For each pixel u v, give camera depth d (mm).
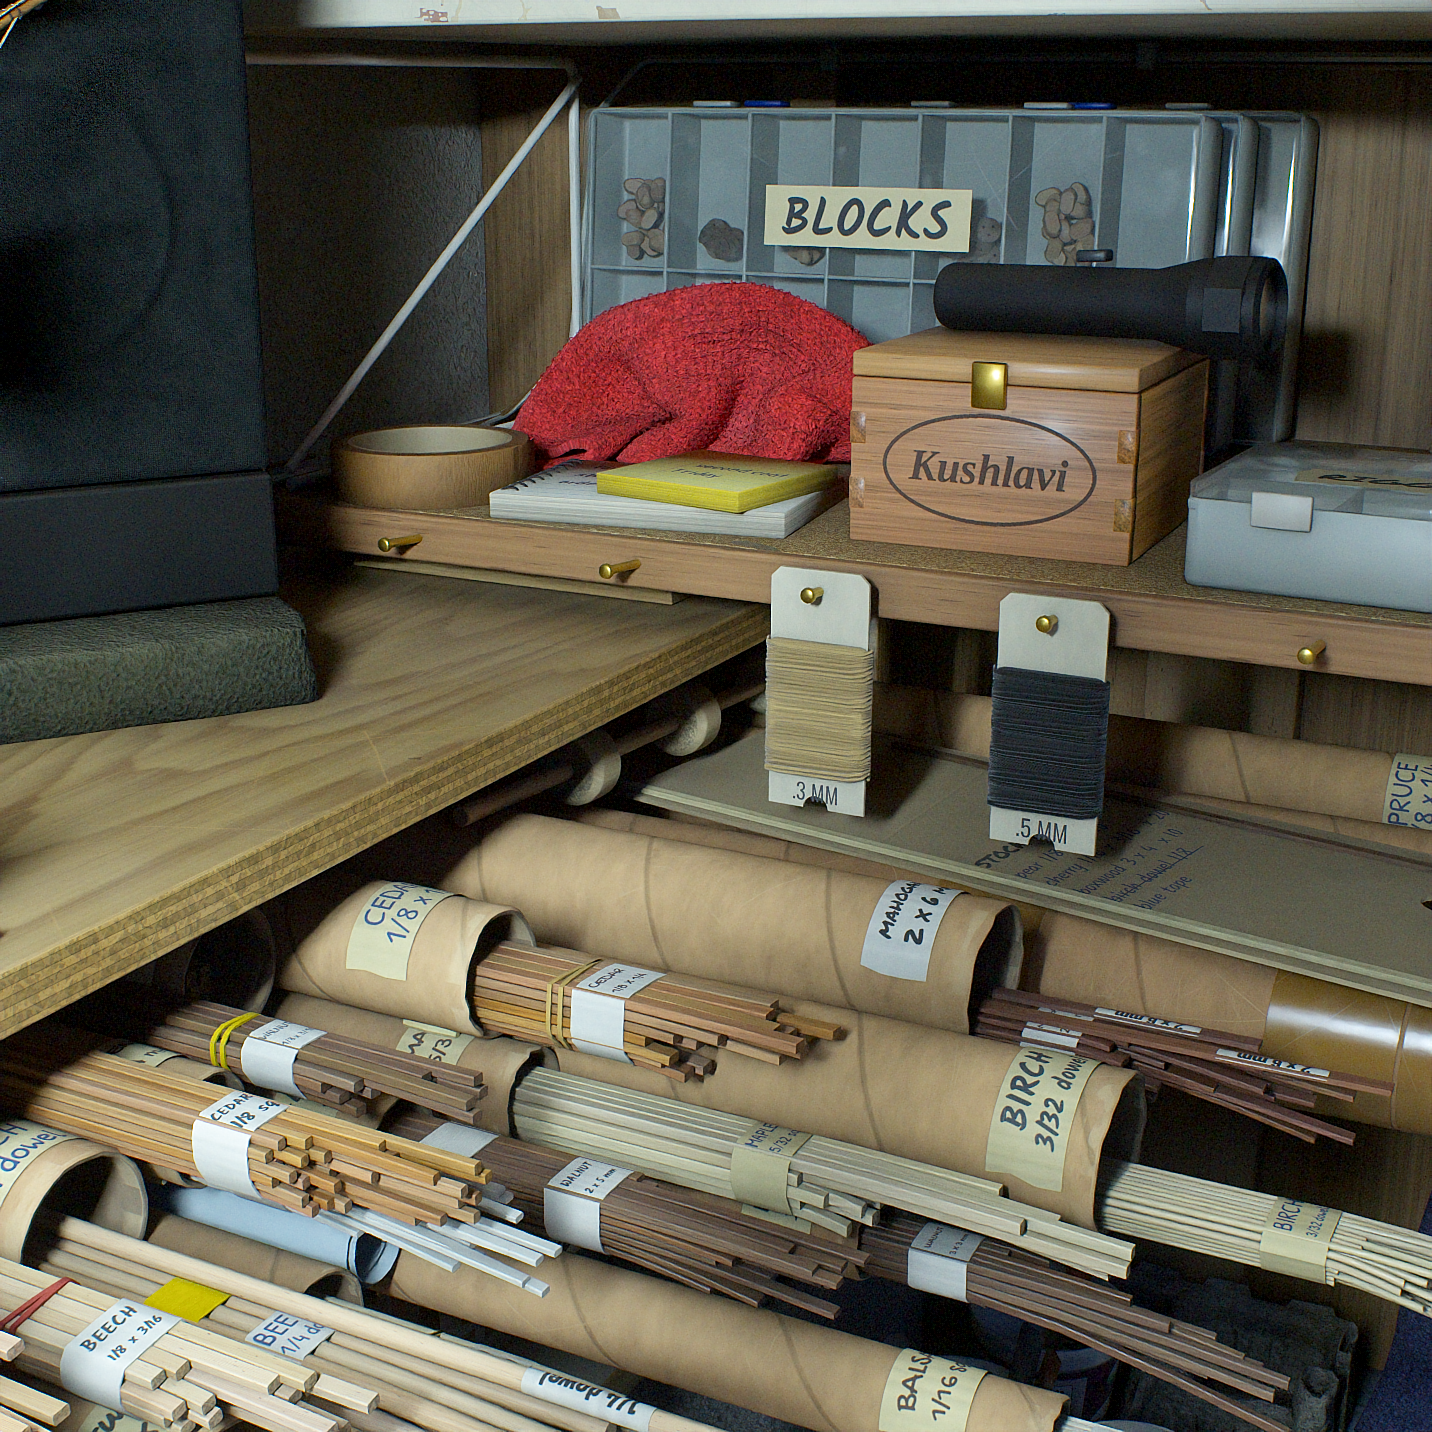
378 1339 522
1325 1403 1081
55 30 684
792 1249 574
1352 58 1008
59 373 712
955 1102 621
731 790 896
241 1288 542
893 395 821
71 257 711
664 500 865
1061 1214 610
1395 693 1107
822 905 708
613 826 859
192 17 704
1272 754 911
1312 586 744
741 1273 579
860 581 787
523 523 880
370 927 669
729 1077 652
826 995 703
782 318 973
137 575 743
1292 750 910
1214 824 854
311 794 647
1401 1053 704
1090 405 788
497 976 656
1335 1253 586
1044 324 862
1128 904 764
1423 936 740
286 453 1165
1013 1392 542
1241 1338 1204
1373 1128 1179
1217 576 761
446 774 688
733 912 718
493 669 786
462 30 895
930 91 1138
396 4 830
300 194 1144
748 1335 570
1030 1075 619
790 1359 562
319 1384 480
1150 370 792
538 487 899
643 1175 612
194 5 703
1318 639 725
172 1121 557
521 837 765
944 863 805
